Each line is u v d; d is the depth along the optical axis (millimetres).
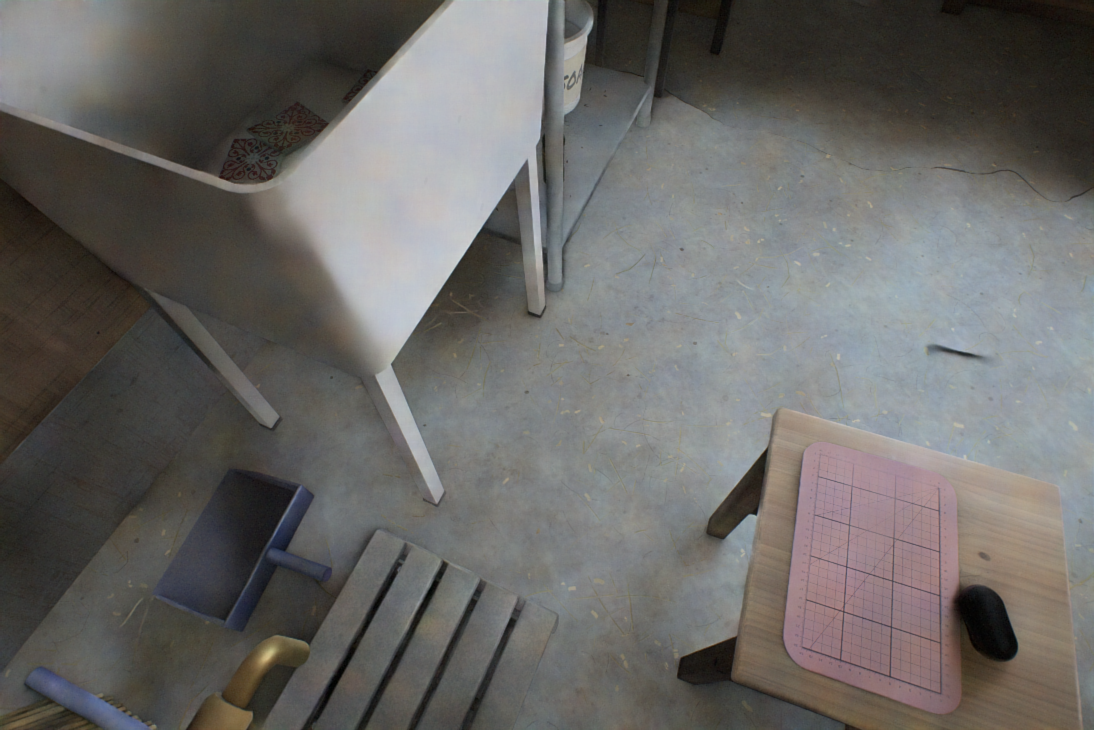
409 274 699
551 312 1421
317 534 1162
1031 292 1421
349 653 1053
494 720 890
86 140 471
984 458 1212
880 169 1644
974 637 621
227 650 1059
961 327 1374
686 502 1179
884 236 1520
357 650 942
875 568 673
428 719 892
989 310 1397
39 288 883
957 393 1288
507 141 828
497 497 1192
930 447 1226
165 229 572
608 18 2049
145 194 516
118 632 1079
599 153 1498
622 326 1396
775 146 1701
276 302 619
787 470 738
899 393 1291
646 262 1493
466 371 1343
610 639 1055
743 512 985
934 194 1592
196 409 1259
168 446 1223
